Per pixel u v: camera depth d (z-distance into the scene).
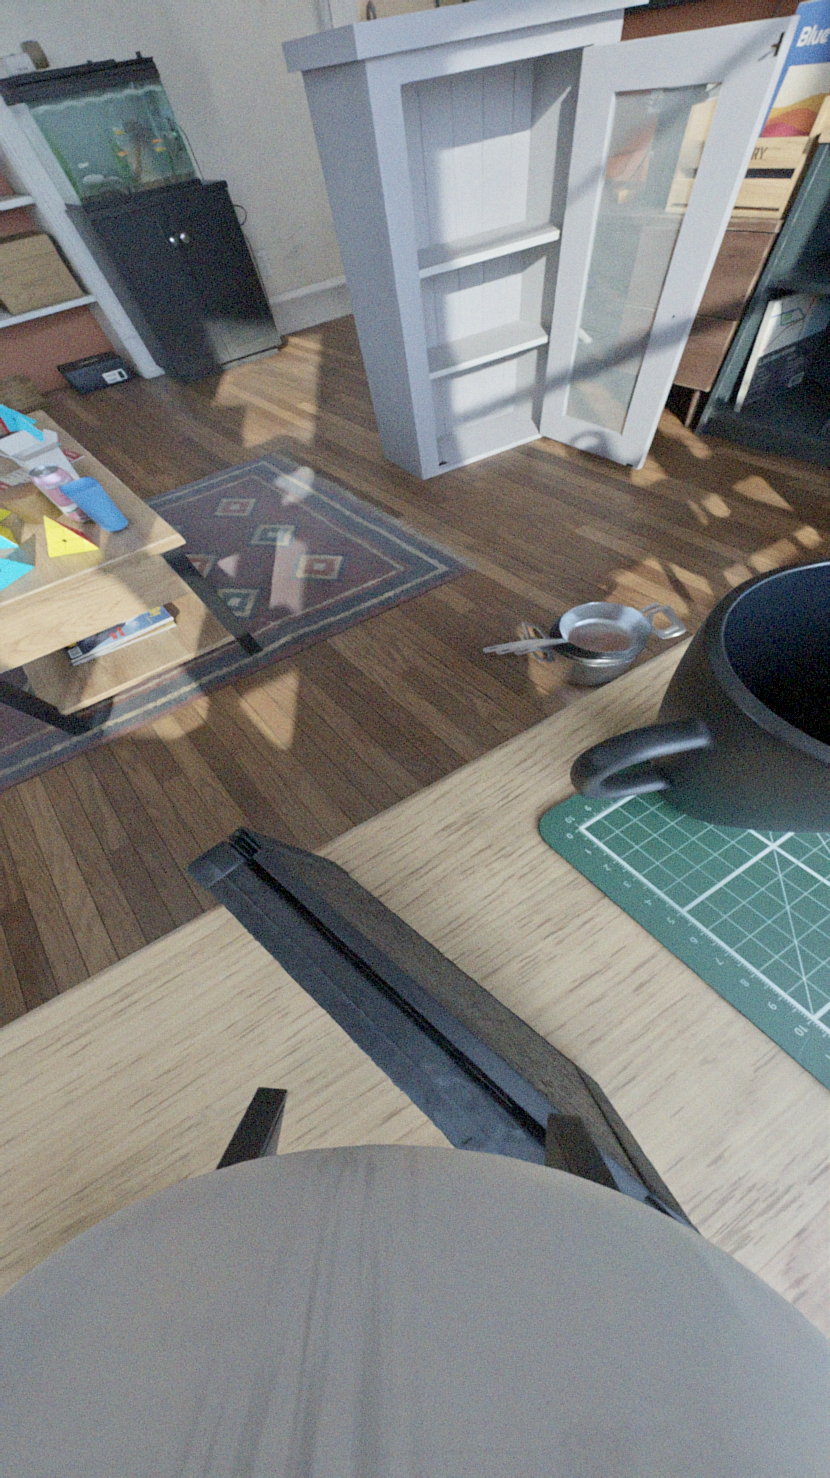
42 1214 0.148
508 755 0.223
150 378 2.621
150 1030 0.174
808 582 0.131
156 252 2.058
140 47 1.826
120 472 1.996
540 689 1.102
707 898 0.176
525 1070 0.097
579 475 1.594
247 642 1.219
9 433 1.240
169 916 0.896
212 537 1.619
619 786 0.165
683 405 1.786
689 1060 0.152
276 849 0.129
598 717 0.230
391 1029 0.096
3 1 1.625
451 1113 0.087
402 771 1.019
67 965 0.865
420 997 0.098
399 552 1.453
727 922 0.171
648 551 1.336
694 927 0.171
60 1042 0.175
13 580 0.862
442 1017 0.096
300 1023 0.170
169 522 1.708
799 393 1.575
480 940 0.179
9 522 0.995
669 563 1.298
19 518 1.000
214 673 1.244
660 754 0.122
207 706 1.188
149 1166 0.152
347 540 1.520
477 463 1.713
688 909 0.175
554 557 1.367
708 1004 0.160
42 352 2.549
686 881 0.181
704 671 0.114
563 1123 0.064
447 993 0.114
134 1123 0.159
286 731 1.116
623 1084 0.151
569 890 0.186
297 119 2.172
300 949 0.106
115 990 0.183
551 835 0.197
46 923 0.915
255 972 0.182
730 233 1.238
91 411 2.436
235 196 2.262
